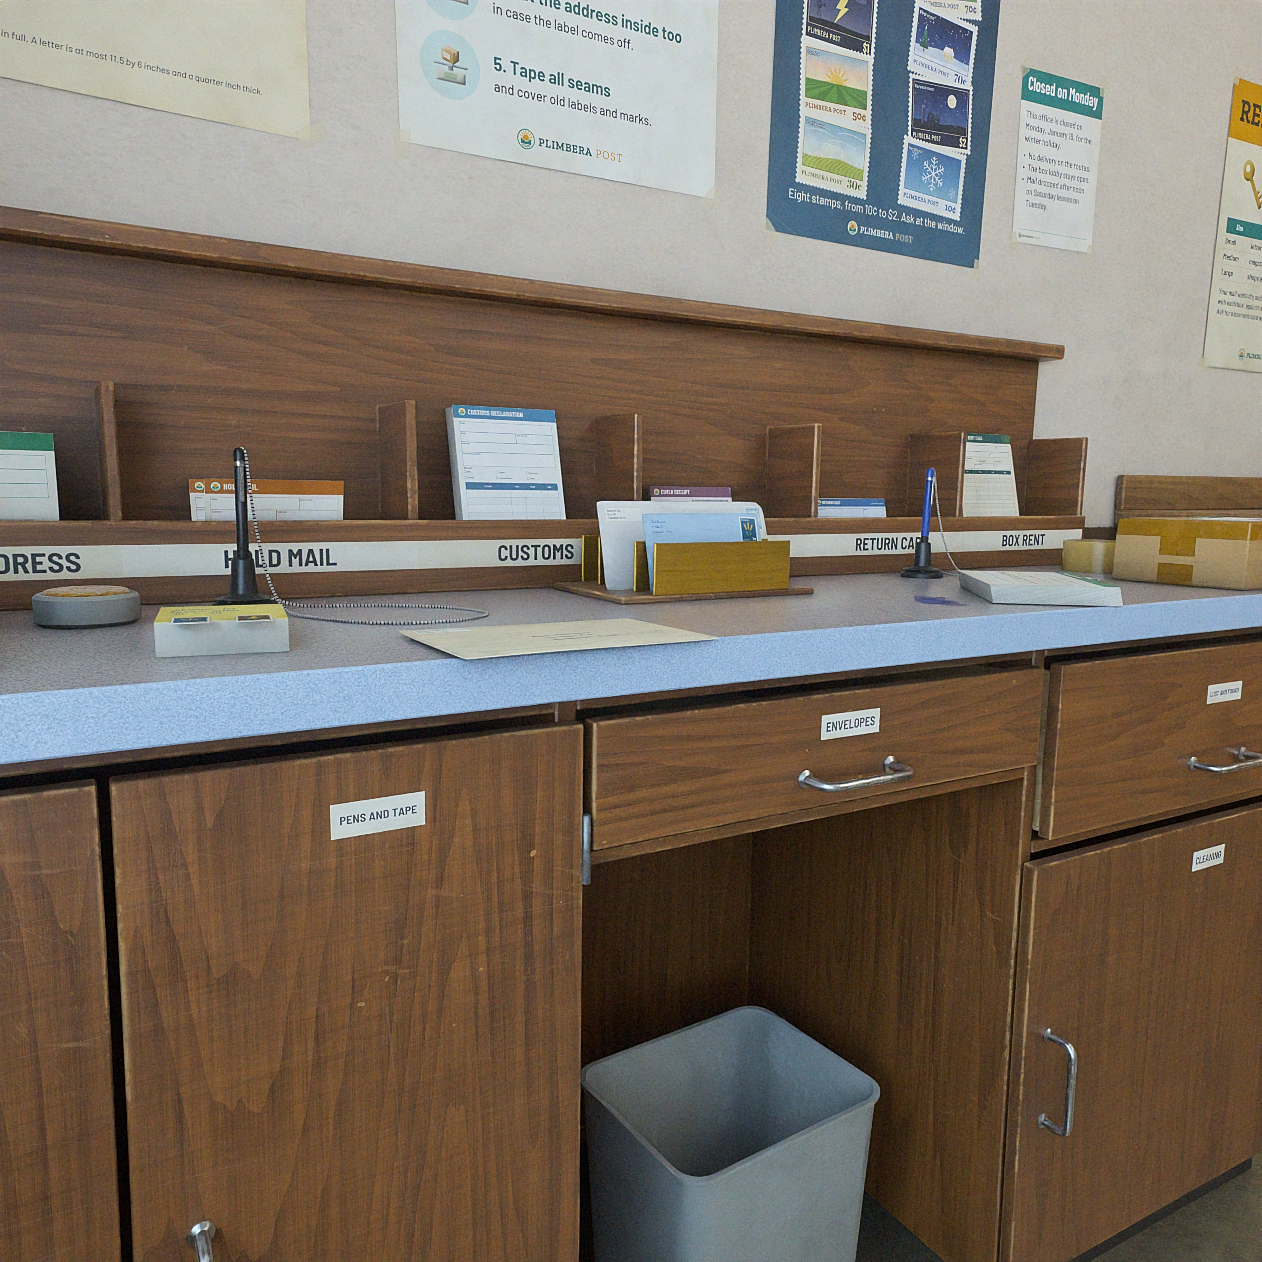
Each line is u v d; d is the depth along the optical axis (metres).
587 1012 1.490
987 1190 1.231
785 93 1.463
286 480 1.054
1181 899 1.302
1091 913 1.206
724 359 1.459
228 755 1.179
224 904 0.685
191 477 1.119
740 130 1.435
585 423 1.358
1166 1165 1.366
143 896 0.658
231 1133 0.709
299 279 1.149
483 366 1.274
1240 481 2.158
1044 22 1.710
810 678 0.955
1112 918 1.230
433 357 1.239
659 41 1.350
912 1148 1.338
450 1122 0.797
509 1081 0.820
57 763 0.640
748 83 1.431
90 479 1.070
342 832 0.720
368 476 1.218
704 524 1.161
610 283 1.362
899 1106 1.353
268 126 1.122
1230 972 1.388
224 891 0.684
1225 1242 1.476
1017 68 1.693
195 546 1.019
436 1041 0.781
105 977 0.654
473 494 1.234
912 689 1.000
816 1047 1.304
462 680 0.723
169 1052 0.680
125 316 1.067
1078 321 1.859
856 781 0.926
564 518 1.294
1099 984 1.234
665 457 1.430
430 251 1.232
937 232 1.651
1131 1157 1.320
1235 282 2.083
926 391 1.673
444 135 1.222
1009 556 1.653
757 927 1.609
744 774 0.904
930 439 1.628
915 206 1.619
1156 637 1.157
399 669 0.698
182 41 1.071
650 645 0.803
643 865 1.507
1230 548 1.314
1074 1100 1.238
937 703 1.022
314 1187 0.746
